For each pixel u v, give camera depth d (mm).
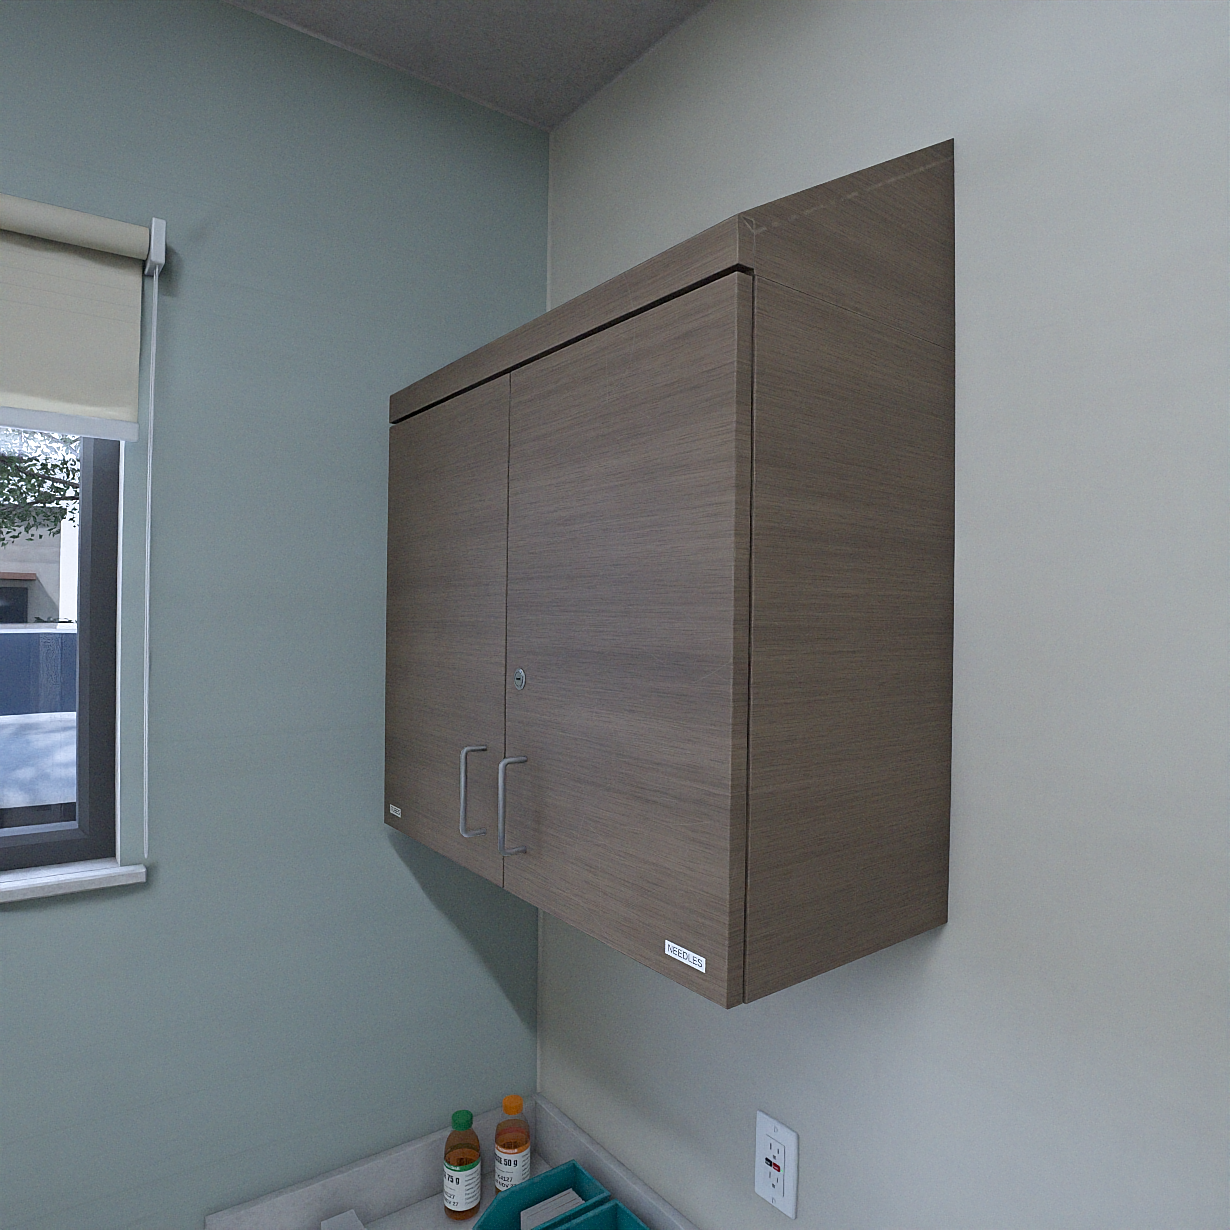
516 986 1481
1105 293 748
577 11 1200
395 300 1334
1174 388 703
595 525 823
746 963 681
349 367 1289
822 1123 995
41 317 1025
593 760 821
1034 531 802
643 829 757
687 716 712
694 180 1201
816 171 1020
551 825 881
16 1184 1021
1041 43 793
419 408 1167
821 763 736
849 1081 965
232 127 1177
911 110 912
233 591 1188
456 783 1060
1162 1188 695
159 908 1129
